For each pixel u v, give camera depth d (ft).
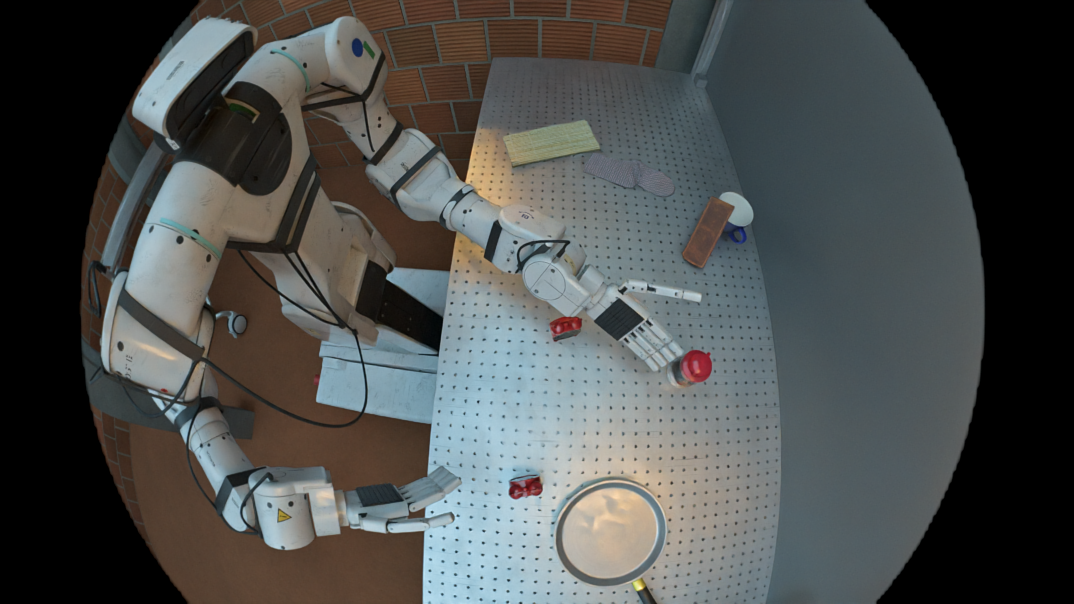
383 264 2.307
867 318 1.347
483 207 1.900
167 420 2.617
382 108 1.667
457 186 1.941
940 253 0.789
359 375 3.434
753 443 2.033
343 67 1.174
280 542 1.004
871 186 1.249
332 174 5.934
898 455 0.959
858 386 1.371
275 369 4.675
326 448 4.303
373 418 4.465
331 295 1.678
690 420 2.106
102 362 0.478
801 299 1.959
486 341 2.298
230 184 0.816
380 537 3.908
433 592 1.742
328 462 4.236
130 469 3.572
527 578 1.788
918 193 0.893
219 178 0.768
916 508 0.666
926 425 0.805
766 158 2.292
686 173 2.784
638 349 1.979
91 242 2.562
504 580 1.783
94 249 2.800
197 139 0.690
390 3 3.015
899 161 0.987
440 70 4.097
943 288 0.781
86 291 2.521
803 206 1.902
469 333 2.317
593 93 3.126
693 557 1.795
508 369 2.236
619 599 1.721
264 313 4.991
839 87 1.308
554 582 1.777
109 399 1.568
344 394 3.364
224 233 0.845
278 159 1.002
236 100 0.787
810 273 1.865
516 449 2.068
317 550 3.773
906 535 0.640
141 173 2.564
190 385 0.756
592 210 2.633
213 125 0.723
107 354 0.466
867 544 0.940
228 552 3.545
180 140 0.593
